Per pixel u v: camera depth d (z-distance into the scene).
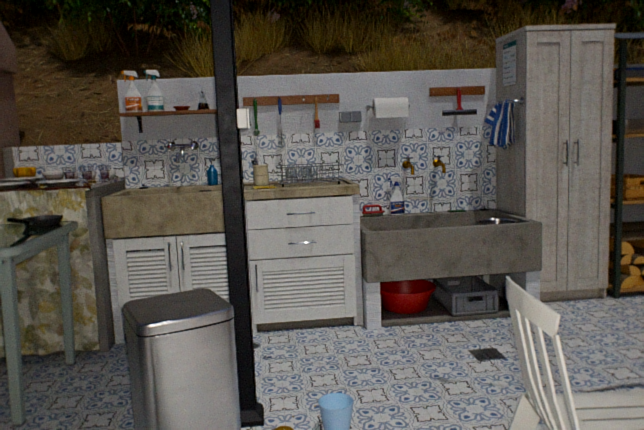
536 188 3.551
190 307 1.860
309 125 3.787
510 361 2.774
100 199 3.137
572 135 3.523
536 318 1.180
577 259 3.633
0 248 2.185
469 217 3.898
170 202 3.165
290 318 3.332
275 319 3.323
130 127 3.667
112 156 3.667
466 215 3.895
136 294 3.222
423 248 3.251
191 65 4.716
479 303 3.402
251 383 2.260
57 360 3.044
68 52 4.841
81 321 3.028
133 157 3.690
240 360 2.243
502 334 3.147
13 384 2.300
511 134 3.599
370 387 2.554
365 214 3.840
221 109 2.111
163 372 1.739
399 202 3.843
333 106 3.788
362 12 5.315
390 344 3.069
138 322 1.726
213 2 2.060
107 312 3.150
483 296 3.399
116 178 3.553
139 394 1.808
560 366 1.142
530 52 3.428
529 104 3.469
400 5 6.102
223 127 2.120
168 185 3.736
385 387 2.548
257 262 3.268
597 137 3.550
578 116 3.511
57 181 3.203
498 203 3.958
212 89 3.691
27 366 2.977
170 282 3.230
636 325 3.196
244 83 3.708
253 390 2.268
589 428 1.338
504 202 3.857
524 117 3.495
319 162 3.822
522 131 3.530
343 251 3.314
